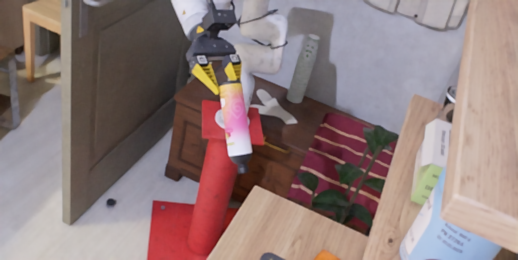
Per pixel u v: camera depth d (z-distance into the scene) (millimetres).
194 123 2330
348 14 2301
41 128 2650
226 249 1185
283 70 2571
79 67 1770
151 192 2469
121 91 2141
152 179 2540
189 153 2436
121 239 2210
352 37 2348
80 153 2022
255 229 1254
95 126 2062
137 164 2600
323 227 1313
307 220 1320
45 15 2643
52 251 2085
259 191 1365
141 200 2413
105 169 2297
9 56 2344
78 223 2225
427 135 802
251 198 1337
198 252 2217
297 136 2234
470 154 376
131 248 2184
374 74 2398
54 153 2529
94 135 2085
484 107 441
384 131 1445
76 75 1772
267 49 1688
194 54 1163
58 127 2686
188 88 2338
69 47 1678
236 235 1225
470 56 525
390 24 2253
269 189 2358
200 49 1170
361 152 2224
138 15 2014
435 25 2120
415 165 838
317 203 1714
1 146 2485
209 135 1771
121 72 2074
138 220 2314
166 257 2173
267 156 2264
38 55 3160
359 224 2218
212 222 2102
